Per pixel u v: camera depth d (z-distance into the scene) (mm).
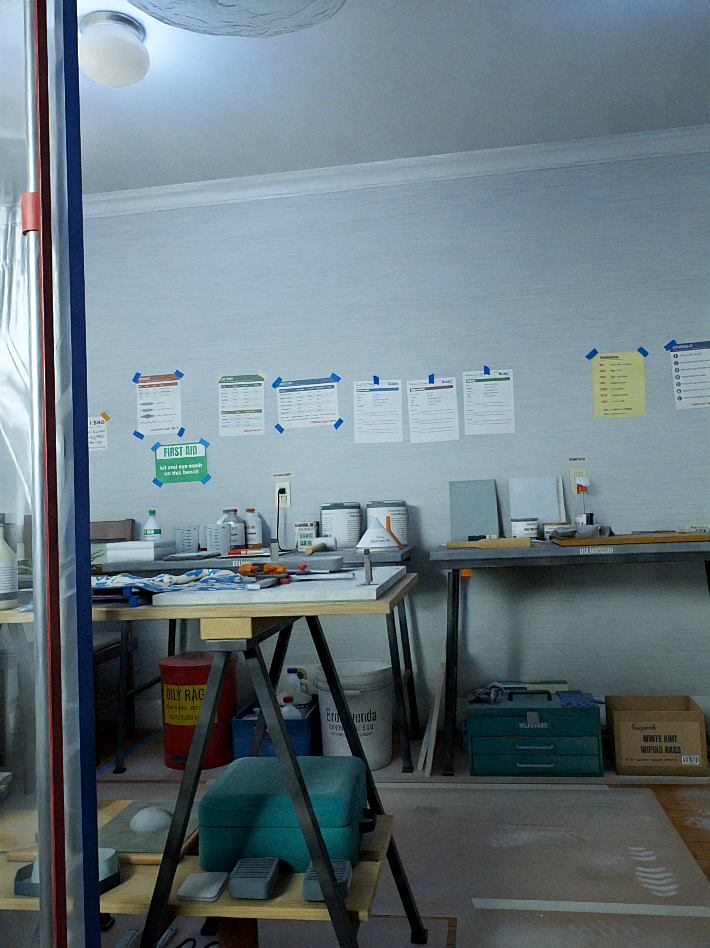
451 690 2813
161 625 3621
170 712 3026
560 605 3351
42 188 1161
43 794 1175
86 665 1216
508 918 1800
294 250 3613
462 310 3480
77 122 1279
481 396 3446
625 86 2960
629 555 2705
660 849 2127
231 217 3668
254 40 2577
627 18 2547
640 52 2742
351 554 2852
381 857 1541
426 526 3456
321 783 1546
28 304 1222
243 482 3595
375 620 3470
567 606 3347
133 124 3081
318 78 2816
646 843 2168
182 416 3657
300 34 2556
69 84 1259
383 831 1634
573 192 3430
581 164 3425
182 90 2855
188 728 2994
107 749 3324
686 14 2540
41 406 1211
